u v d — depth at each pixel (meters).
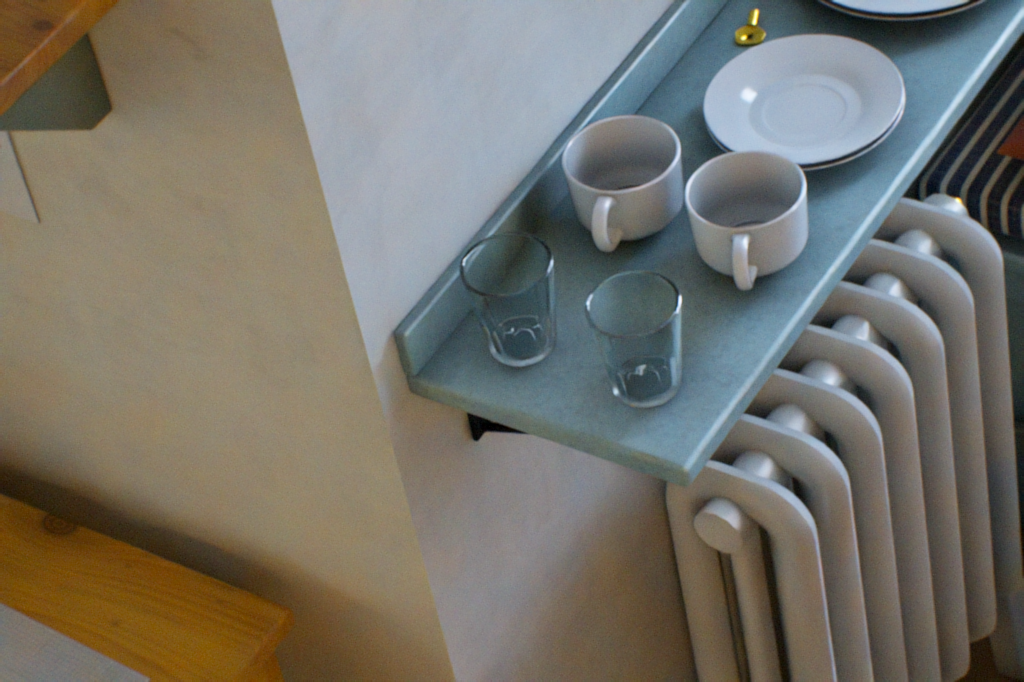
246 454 2.429
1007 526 2.958
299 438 2.366
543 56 2.327
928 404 2.697
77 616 2.483
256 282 2.246
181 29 2.079
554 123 2.371
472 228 2.308
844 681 2.732
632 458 2.186
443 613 2.441
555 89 2.357
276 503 2.456
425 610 2.440
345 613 2.518
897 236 2.753
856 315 2.664
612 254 2.337
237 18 2.035
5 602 2.507
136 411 2.481
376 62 2.129
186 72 2.111
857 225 2.316
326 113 2.094
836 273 2.292
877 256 2.702
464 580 2.456
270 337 2.288
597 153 2.364
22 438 2.626
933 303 2.691
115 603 2.486
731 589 2.731
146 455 2.523
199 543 2.577
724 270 2.272
